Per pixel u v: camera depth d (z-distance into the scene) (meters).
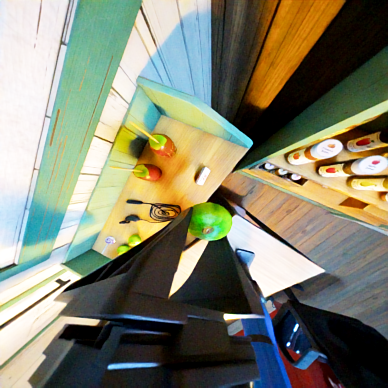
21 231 0.240
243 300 0.064
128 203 0.390
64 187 0.242
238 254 0.361
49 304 0.557
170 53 0.245
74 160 0.224
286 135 0.370
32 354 0.663
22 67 0.130
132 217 0.397
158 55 0.229
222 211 0.098
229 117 0.609
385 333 1.113
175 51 0.251
